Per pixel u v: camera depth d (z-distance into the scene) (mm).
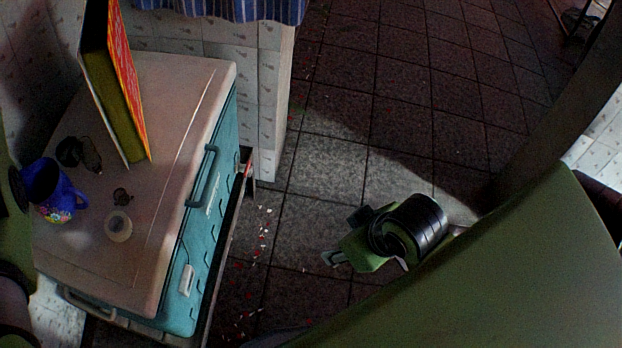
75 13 807
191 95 804
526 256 136
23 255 254
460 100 1890
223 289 1294
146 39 961
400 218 441
